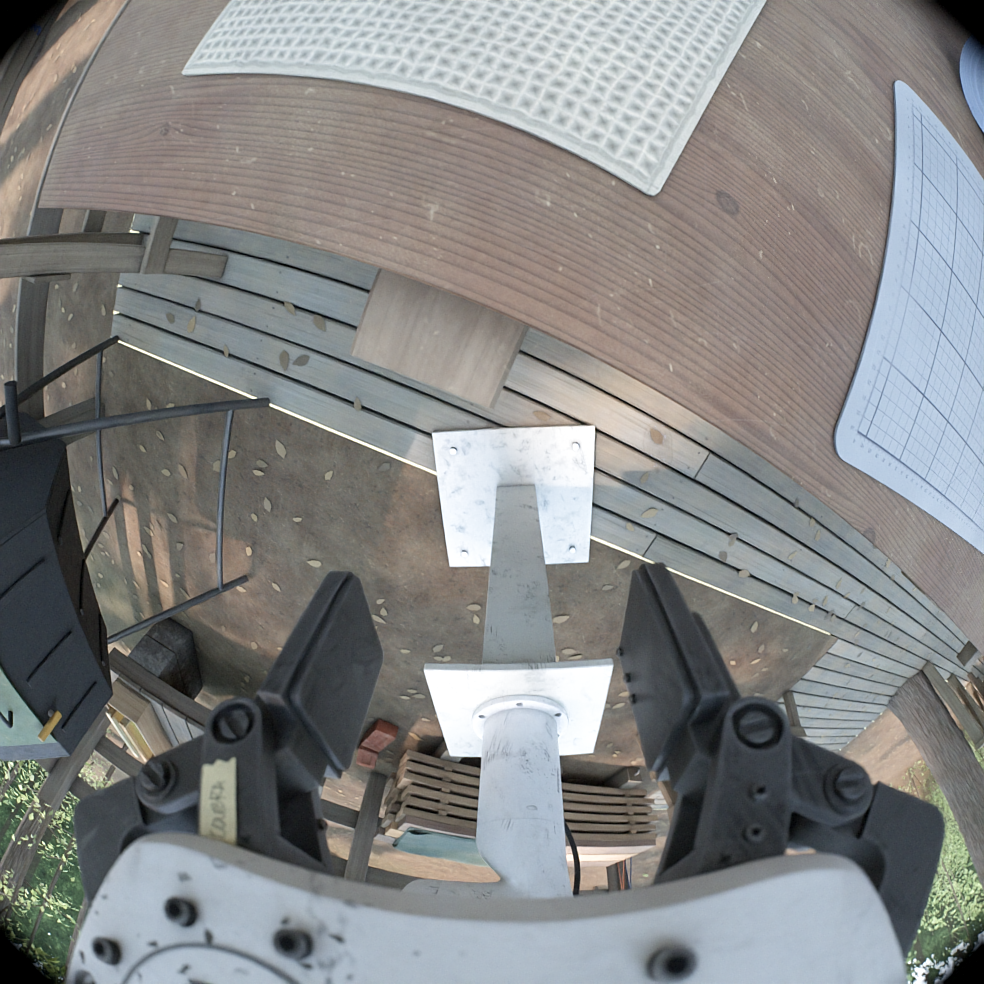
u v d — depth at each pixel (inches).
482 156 5.08
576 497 40.79
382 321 7.62
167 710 41.00
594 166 5.08
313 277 32.19
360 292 32.98
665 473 39.79
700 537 43.02
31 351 22.40
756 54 3.28
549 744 15.65
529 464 39.42
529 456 39.07
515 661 19.76
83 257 15.45
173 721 42.55
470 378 8.12
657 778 2.51
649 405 36.84
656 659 2.67
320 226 5.61
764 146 4.40
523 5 3.36
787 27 2.56
